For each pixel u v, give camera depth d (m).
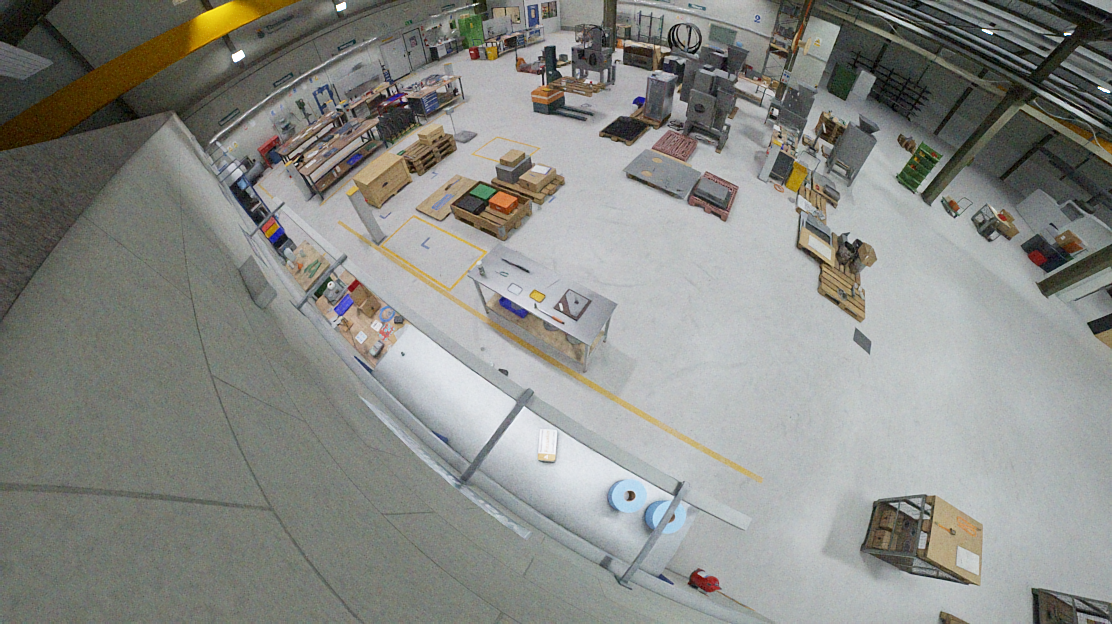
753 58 10.067
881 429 3.299
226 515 0.152
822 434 3.468
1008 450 2.409
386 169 5.744
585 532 1.868
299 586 0.156
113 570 0.051
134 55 2.529
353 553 0.268
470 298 4.869
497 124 7.574
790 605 2.340
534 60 10.668
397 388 2.427
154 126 0.821
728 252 5.124
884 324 4.218
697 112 6.229
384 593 0.236
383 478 0.605
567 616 0.456
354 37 8.269
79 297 0.119
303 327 1.447
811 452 3.372
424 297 4.925
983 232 5.621
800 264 4.970
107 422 0.097
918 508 2.155
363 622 0.171
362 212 4.933
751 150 6.898
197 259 0.525
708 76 5.406
